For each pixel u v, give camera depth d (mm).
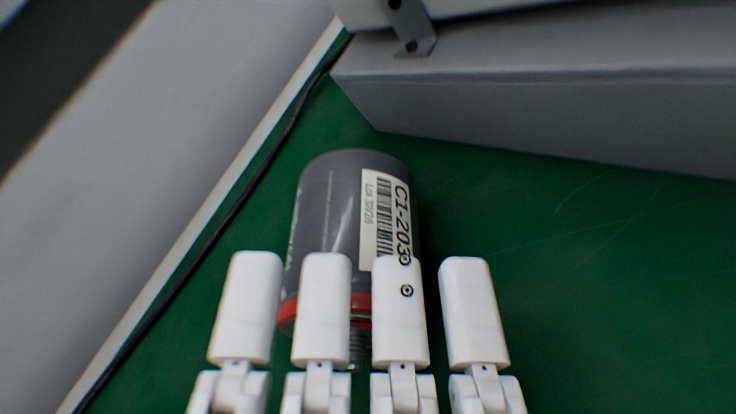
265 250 251
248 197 298
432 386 82
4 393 299
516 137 165
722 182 124
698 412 100
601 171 148
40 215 287
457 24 162
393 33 190
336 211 140
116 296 339
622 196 139
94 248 317
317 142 283
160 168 337
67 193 295
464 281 96
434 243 176
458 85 154
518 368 130
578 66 115
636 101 114
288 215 256
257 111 388
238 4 348
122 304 344
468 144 195
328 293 93
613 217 137
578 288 132
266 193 287
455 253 167
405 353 85
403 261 99
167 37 315
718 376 102
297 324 89
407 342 86
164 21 311
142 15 300
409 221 148
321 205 144
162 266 330
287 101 355
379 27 180
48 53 267
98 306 331
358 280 123
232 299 91
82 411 276
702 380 103
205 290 268
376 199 143
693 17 101
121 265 335
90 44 282
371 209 140
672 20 104
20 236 282
